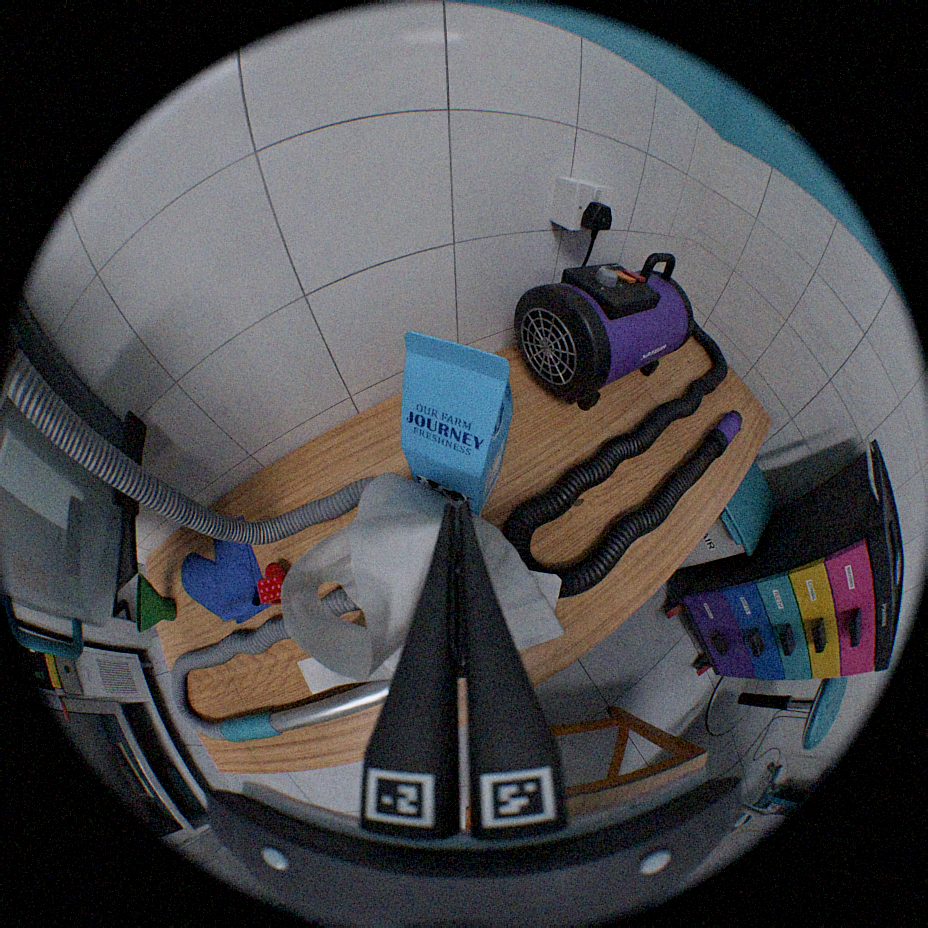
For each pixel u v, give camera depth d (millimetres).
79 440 76
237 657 311
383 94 93
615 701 690
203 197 99
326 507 387
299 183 155
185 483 353
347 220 223
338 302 309
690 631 763
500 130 173
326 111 90
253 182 123
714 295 526
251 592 349
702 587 641
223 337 245
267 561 383
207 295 191
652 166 241
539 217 320
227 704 267
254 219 160
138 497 155
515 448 455
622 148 207
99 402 145
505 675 57
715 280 491
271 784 484
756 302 403
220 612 337
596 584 344
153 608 271
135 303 124
